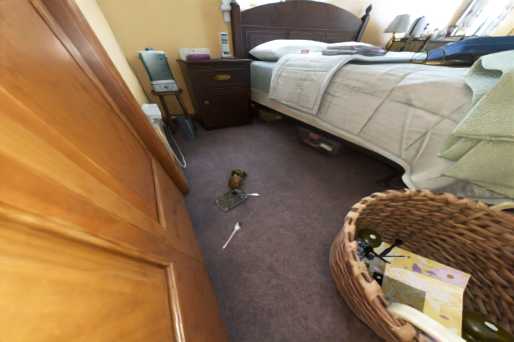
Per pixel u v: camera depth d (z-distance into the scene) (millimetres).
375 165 1046
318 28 1497
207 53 1217
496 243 416
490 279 432
